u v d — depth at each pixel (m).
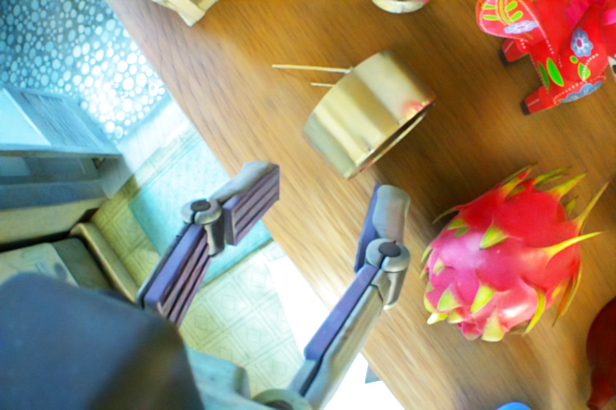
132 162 1.171
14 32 1.181
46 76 1.185
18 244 1.017
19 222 0.925
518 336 0.261
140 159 1.164
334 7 0.242
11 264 0.908
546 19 0.168
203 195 1.135
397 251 0.089
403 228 0.104
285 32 0.251
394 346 0.279
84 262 1.157
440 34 0.233
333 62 0.249
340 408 0.430
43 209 0.968
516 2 0.124
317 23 0.246
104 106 1.160
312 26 0.247
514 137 0.237
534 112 0.216
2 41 1.196
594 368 0.235
